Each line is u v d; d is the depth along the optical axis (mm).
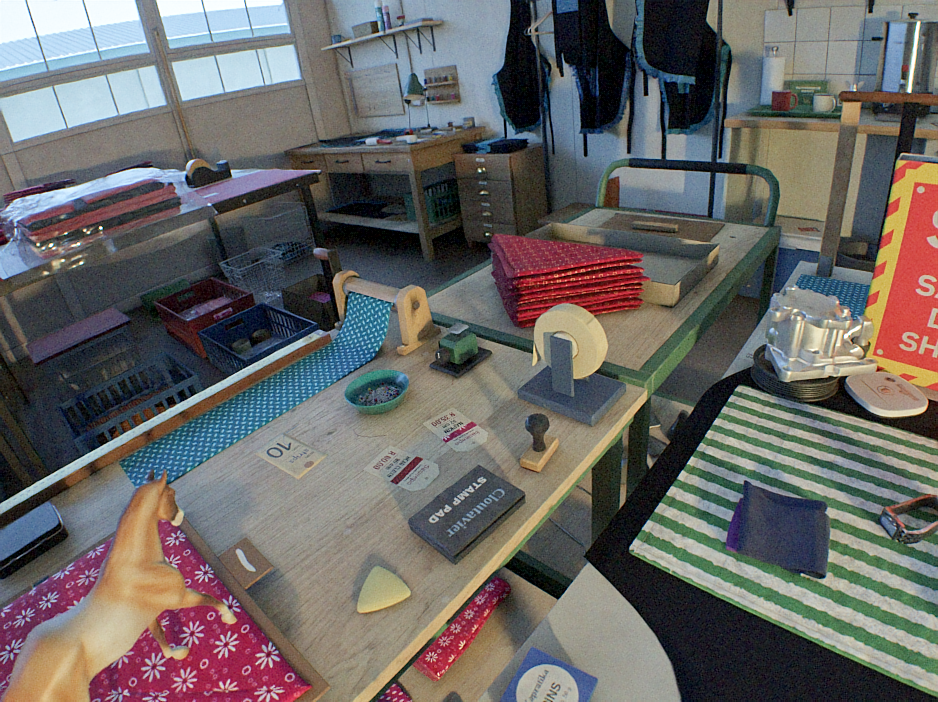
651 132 2930
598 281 894
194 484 632
